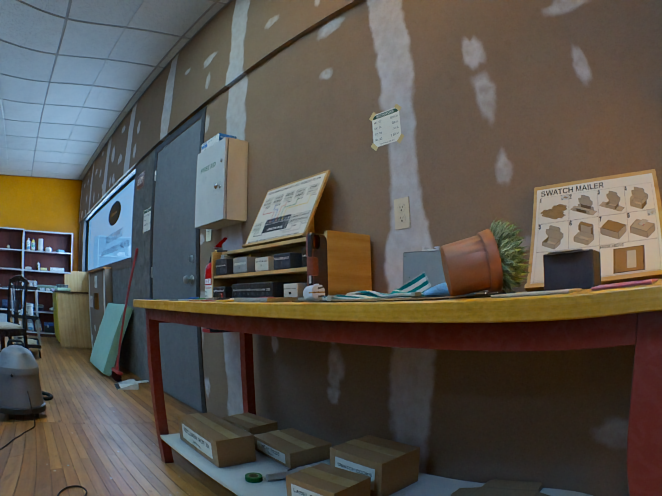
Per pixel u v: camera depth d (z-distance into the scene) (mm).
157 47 3269
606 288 487
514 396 1169
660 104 814
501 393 1207
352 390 1692
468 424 1283
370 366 1630
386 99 1632
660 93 813
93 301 5179
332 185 1843
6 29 2387
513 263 693
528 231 1184
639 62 849
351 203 1753
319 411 1832
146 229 3654
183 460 1787
